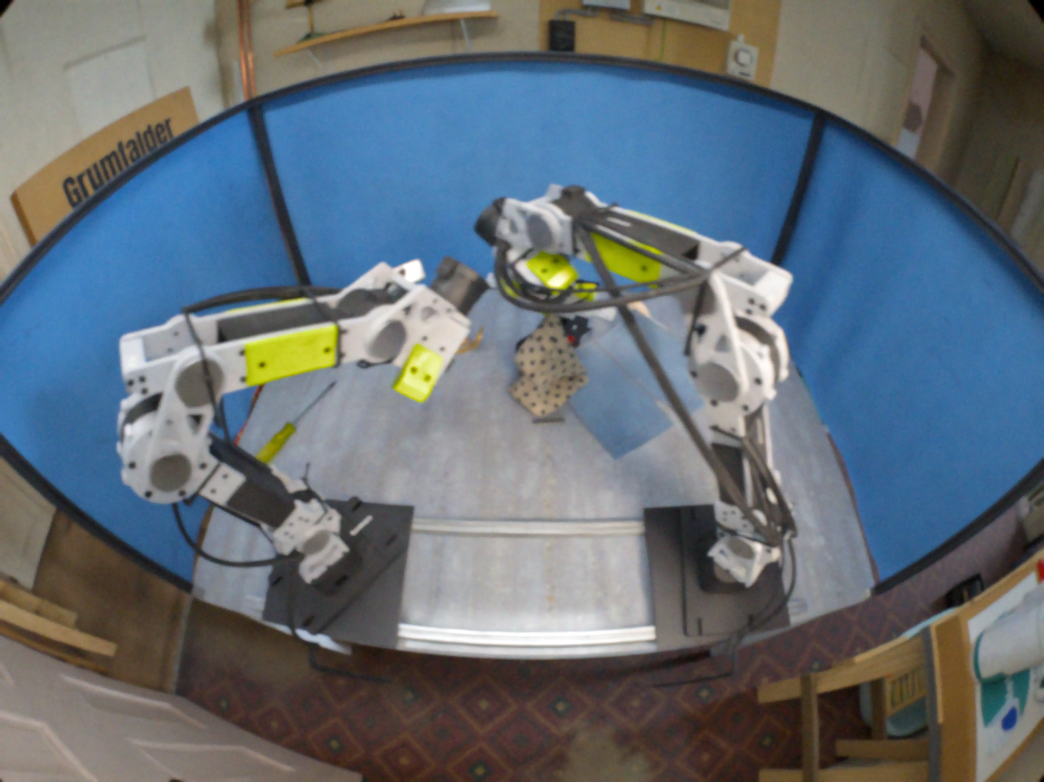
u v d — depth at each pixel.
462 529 0.619
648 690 1.053
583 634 0.513
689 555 0.566
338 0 0.883
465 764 0.907
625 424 0.765
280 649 1.102
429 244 0.951
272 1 0.818
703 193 0.816
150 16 0.488
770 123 0.653
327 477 0.696
